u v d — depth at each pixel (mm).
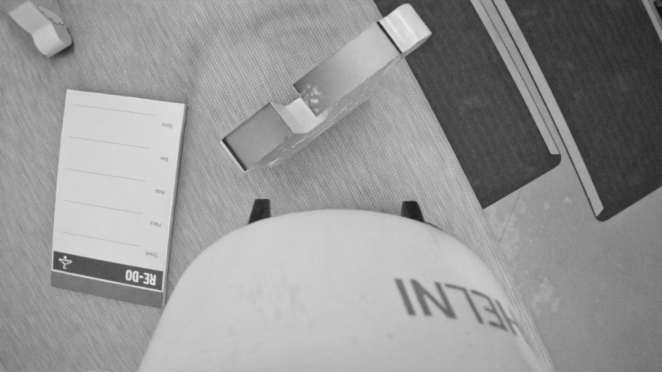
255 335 53
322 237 71
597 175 1149
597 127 1135
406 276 64
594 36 1112
